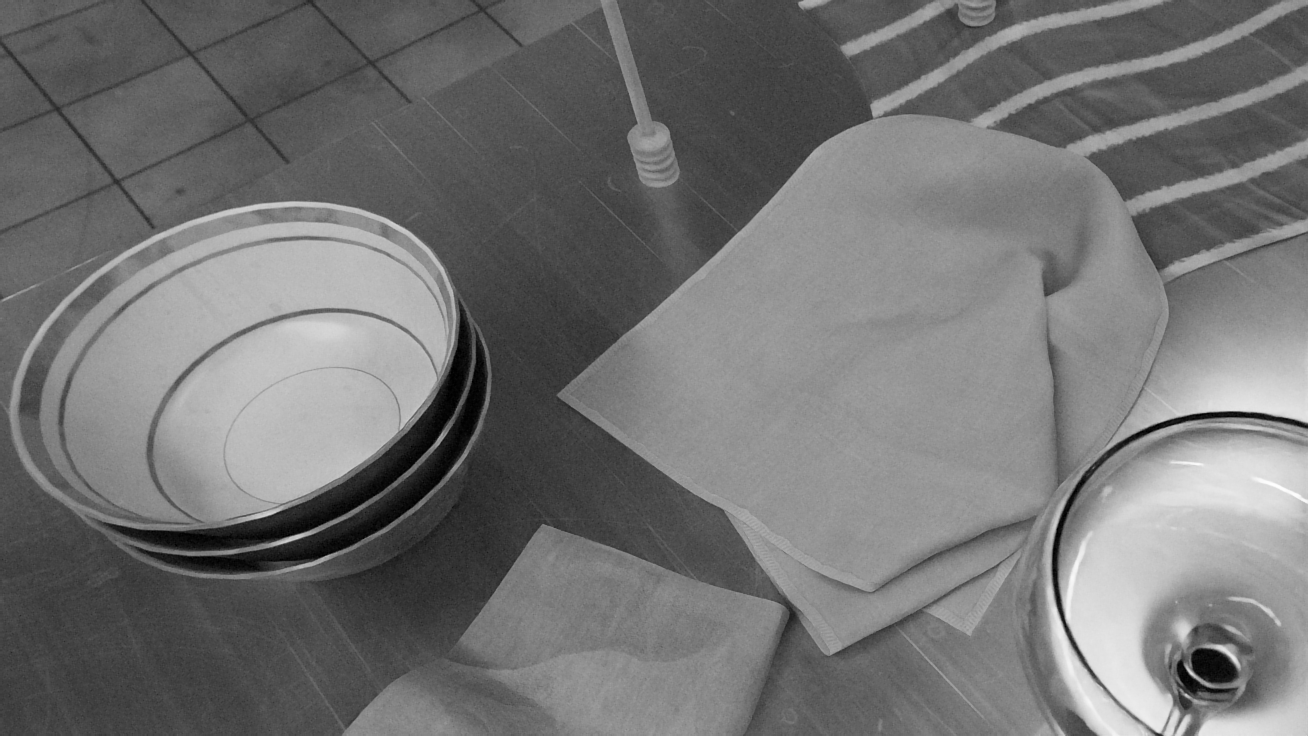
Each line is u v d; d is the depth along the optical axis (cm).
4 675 45.1
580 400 51.2
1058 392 50.4
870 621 44.1
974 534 45.3
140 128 180.7
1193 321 53.1
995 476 46.1
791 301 54.0
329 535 40.7
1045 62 62.4
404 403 46.2
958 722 43.2
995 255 54.6
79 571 47.4
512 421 50.8
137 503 40.8
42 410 40.8
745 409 50.8
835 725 43.2
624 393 51.3
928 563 45.9
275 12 194.9
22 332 53.8
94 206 172.2
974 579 46.2
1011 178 53.7
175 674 45.0
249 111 182.6
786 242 55.9
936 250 55.5
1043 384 48.5
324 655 45.2
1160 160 58.4
